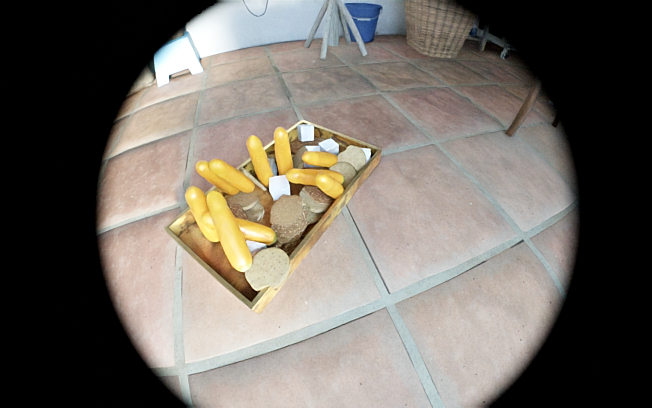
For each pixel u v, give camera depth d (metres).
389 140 0.733
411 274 0.446
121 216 0.528
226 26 1.322
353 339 0.372
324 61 1.230
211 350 0.352
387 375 0.337
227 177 0.451
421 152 0.694
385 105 0.888
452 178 0.623
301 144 0.688
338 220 0.528
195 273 0.440
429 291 0.425
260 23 1.395
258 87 0.999
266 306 0.405
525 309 0.394
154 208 0.546
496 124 0.833
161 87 1.097
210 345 0.357
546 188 0.611
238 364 0.342
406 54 1.371
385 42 1.560
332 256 0.470
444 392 0.317
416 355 0.356
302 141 0.700
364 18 1.357
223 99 0.931
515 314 0.390
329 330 0.382
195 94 0.985
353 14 1.360
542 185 0.618
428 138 0.746
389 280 0.439
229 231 0.365
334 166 0.590
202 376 0.325
